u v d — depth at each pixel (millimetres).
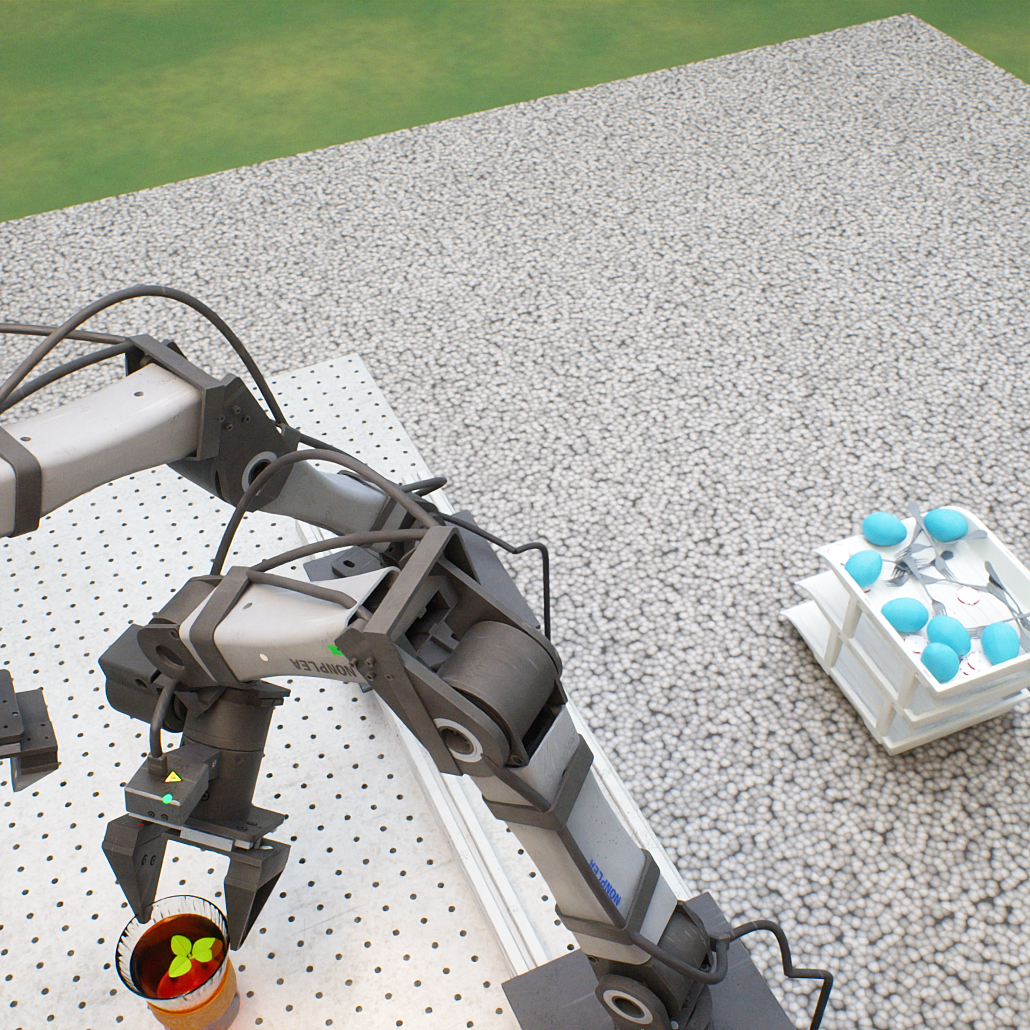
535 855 822
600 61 4280
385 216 3599
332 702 1262
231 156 3888
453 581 773
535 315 3237
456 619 798
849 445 2848
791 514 2696
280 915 1099
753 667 2406
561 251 3444
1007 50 4251
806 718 2318
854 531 2655
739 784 2222
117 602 1366
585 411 2959
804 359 3075
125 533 1441
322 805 1177
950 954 1989
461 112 4048
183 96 4184
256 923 1094
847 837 2141
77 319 850
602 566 2604
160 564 1405
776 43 4339
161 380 905
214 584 900
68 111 4132
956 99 3998
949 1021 1913
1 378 3113
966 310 3198
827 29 4407
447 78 4222
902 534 2257
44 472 817
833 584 2364
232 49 4430
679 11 4548
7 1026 1036
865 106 3982
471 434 2912
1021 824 2149
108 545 1432
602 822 839
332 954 1072
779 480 2773
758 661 2416
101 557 1415
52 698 1275
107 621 1347
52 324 3270
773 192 3630
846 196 3604
